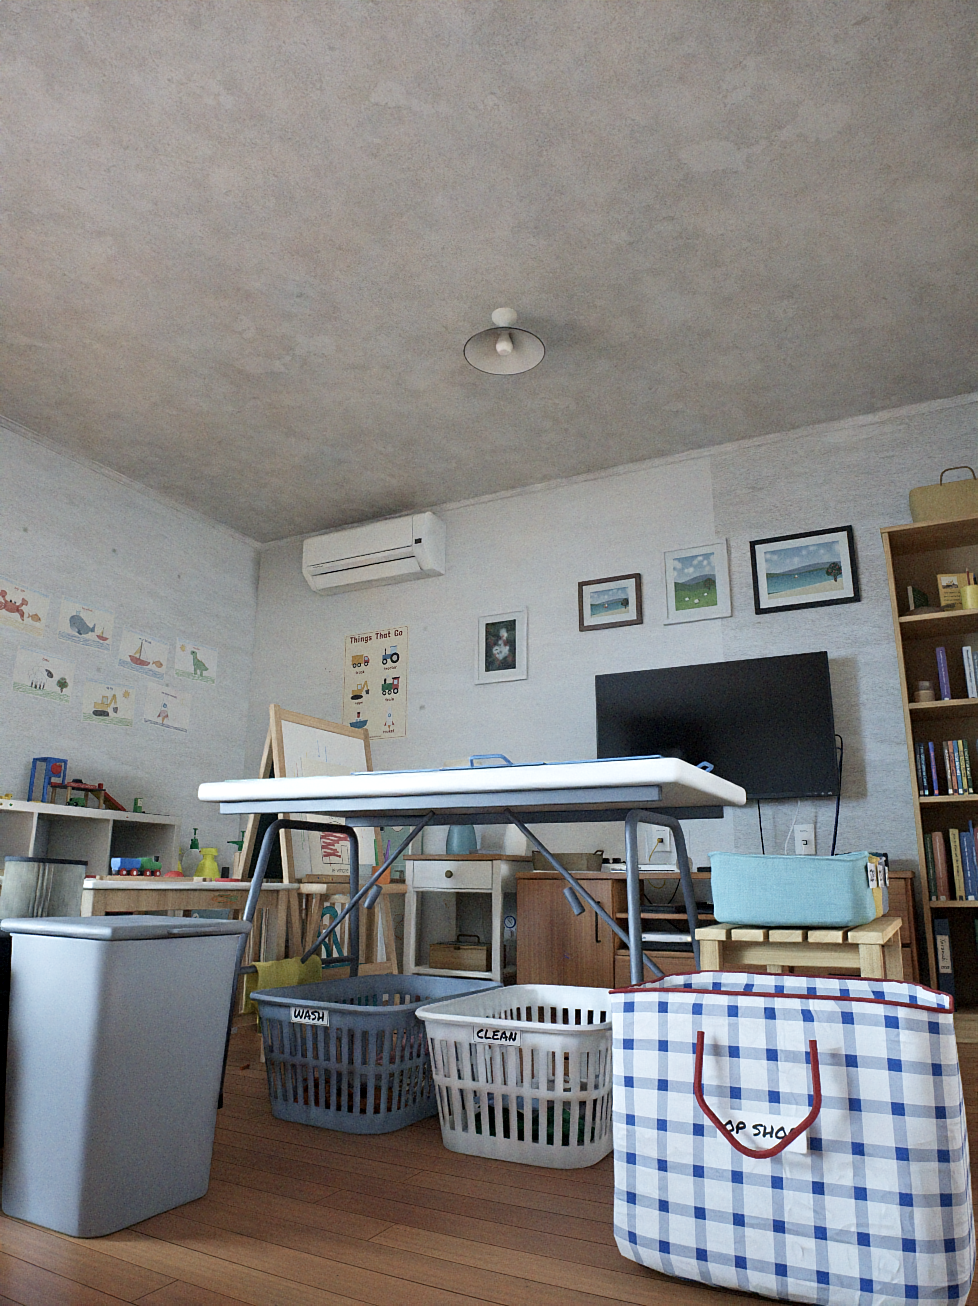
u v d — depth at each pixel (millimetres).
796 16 1901
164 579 4446
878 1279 938
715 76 2066
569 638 4045
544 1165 1549
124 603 4200
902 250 2642
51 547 3865
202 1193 1361
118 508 4229
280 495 4463
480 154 2321
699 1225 1047
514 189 2444
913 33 1925
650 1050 1138
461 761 3852
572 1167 1540
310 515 4709
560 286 2857
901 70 2024
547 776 1677
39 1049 1274
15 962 1332
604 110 2174
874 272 2746
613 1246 1202
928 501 3166
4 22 1913
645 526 3997
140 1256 1132
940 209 2466
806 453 3716
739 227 2572
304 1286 1065
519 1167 1550
